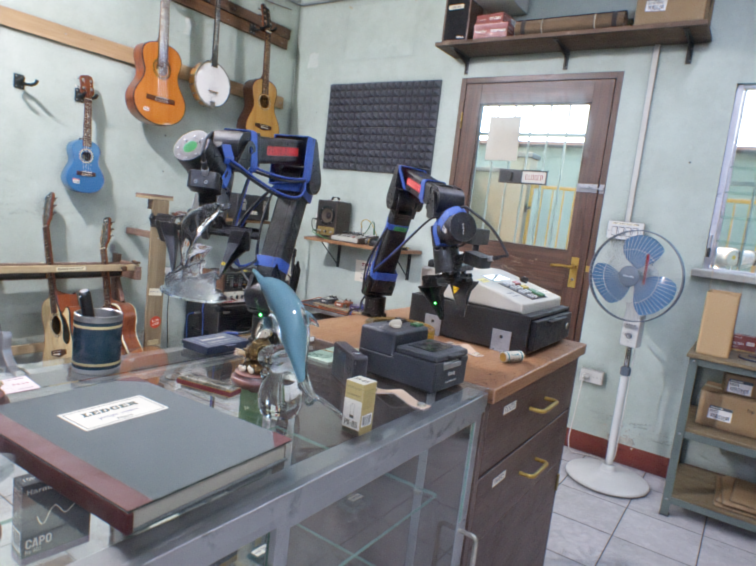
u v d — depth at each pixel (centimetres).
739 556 224.0
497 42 309.0
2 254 283.2
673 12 258.3
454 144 352.3
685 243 281.6
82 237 315.1
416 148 364.8
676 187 282.8
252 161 97.4
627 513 249.3
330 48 405.2
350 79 396.2
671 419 288.8
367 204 392.7
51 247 287.5
